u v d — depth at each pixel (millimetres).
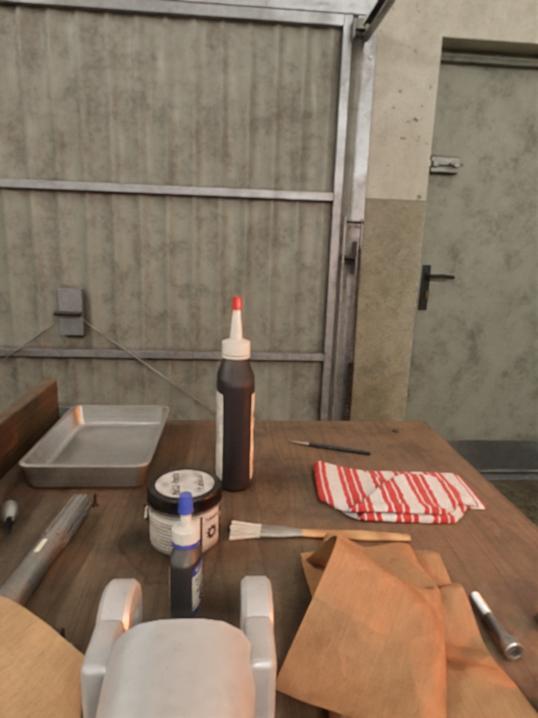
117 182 2058
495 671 356
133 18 1923
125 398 2272
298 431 815
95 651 284
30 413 709
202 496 475
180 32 1954
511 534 541
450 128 2256
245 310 2212
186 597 395
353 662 341
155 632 278
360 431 825
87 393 2256
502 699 327
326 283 2224
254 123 2050
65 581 443
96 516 548
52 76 1944
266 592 332
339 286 2168
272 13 1929
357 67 2020
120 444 732
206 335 2236
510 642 373
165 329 2213
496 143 2286
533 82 2238
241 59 1992
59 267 2121
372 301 2252
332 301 2205
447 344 2491
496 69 2213
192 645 270
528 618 418
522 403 2596
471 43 2080
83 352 2173
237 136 2056
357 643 350
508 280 2439
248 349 598
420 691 321
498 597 442
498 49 2132
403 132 2095
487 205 2348
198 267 2164
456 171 2264
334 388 2254
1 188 2022
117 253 2115
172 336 2220
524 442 2648
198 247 2145
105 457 688
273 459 707
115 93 1985
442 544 519
